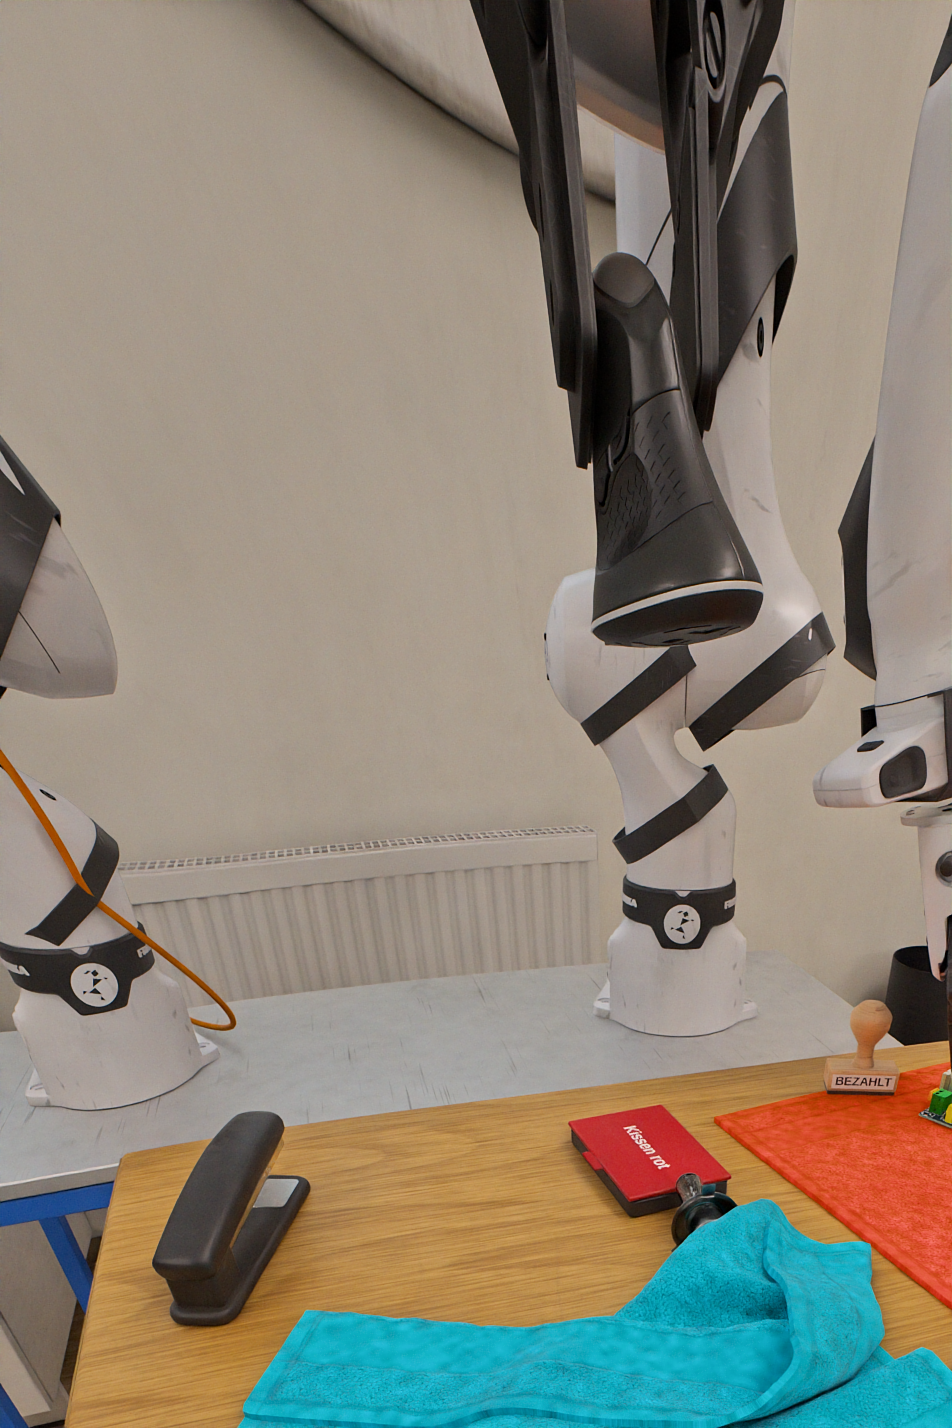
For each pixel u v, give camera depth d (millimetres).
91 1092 778
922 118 417
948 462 419
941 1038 1791
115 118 1096
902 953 1835
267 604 1211
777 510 693
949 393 413
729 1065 881
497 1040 912
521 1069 861
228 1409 418
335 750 1323
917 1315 485
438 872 1414
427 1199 561
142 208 1108
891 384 428
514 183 1160
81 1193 719
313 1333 448
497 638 1301
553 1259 516
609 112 428
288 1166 587
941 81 410
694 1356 428
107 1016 749
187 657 1217
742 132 632
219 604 1202
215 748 1274
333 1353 437
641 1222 549
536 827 1503
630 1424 383
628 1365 421
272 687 1254
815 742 1553
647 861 836
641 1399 397
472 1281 498
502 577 1264
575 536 1268
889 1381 418
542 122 393
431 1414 405
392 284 1151
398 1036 914
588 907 1536
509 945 1533
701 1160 575
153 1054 792
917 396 418
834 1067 669
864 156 1254
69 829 674
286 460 1168
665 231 638
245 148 1112
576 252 389
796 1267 488
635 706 734
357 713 1302
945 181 406
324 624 1234
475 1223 542
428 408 1183
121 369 1130
